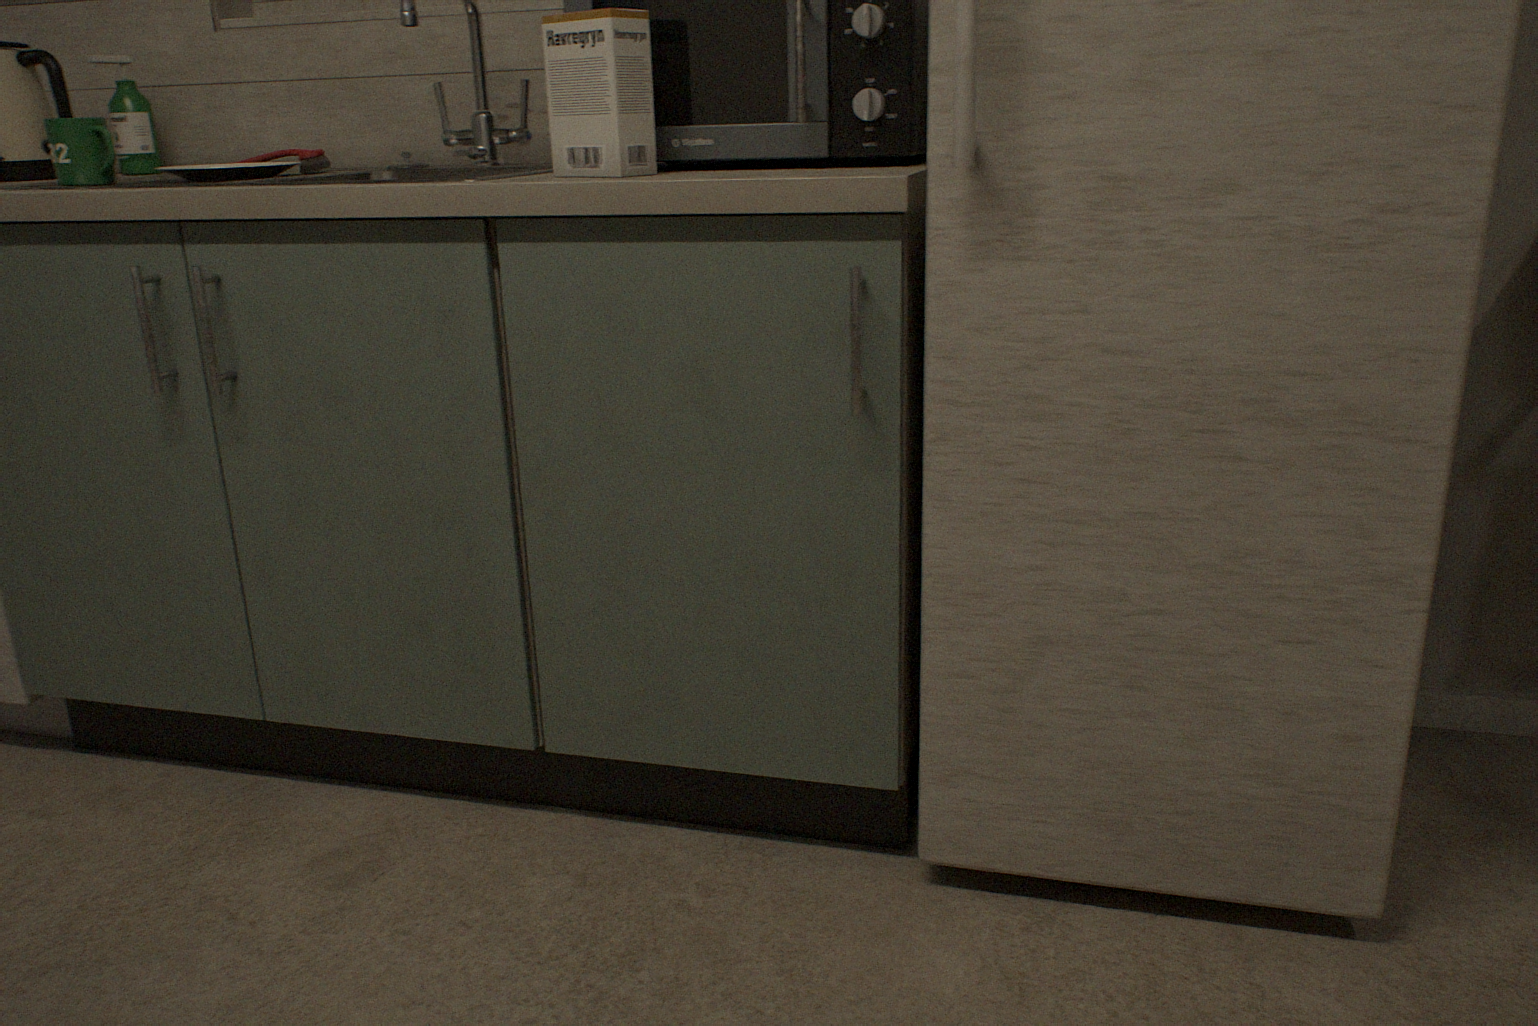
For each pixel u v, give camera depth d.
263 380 1.628
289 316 1.587
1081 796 1.482
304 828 1.773
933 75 1.273
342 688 1.754
